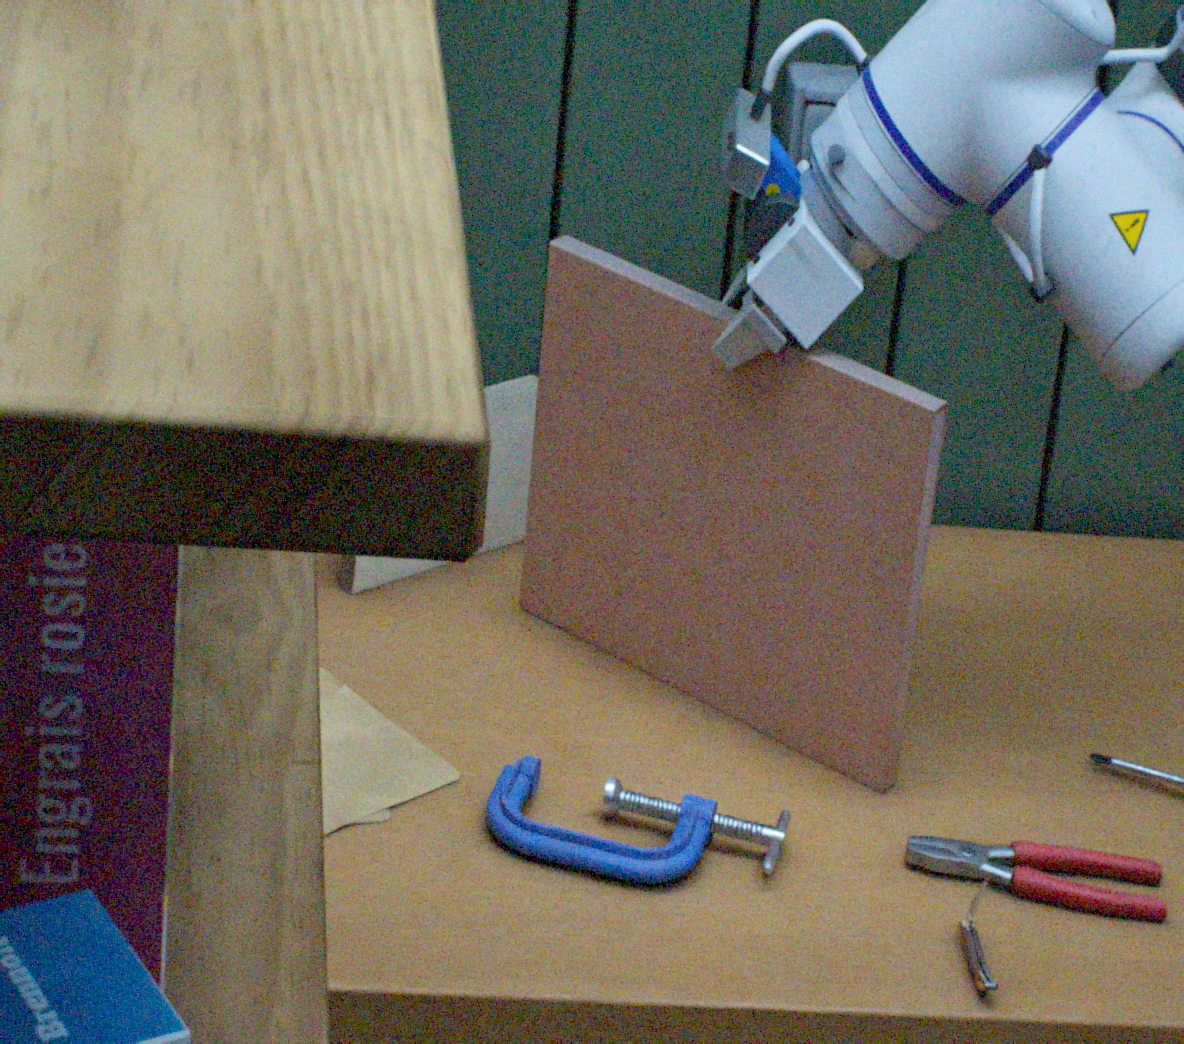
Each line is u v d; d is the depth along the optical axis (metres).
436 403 0.557
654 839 2.144
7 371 0.548
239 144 0.645
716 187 2.466
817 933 2.073
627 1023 1.996
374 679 2.275
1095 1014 2.033
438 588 2.395
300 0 0.719
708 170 2.460
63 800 0.866
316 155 0.644
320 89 0.675
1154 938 2.112
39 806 0.866
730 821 2.132
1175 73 2.174
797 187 2.158
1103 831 2.216
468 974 1.993
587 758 2.219
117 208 0.611
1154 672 2.411
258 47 0.691
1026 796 2.243
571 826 2.145
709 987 2.010
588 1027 1.994
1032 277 2.100
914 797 2.225
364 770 2.169
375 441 0.549
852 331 2.520
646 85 2.431
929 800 2.224
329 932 2.013
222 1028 1.005
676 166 2.456
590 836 2.096
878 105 2.112
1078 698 2.366
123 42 0.685
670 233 2.476
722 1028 2.004
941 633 2.424
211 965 1.032
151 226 0.606
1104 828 2.219
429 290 0.596
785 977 2.028
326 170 0.638
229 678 1.181
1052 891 2.125
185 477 0.547
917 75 2.098
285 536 0.553
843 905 2.103
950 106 2.091
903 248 2.147
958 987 2.040
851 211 2.126
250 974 1.031
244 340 0.569
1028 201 2.091
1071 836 2.206
